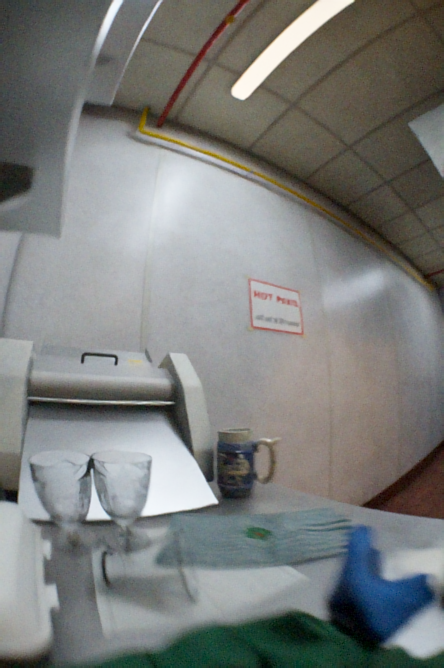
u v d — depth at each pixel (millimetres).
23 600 89
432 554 179
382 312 2315
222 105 1335
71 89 130
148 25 691
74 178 1079
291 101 1262
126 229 1182
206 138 1589
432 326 3311
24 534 179
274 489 550
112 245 1135
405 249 2981
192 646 114
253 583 217
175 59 959
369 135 1416
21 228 306
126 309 1122
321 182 2043
